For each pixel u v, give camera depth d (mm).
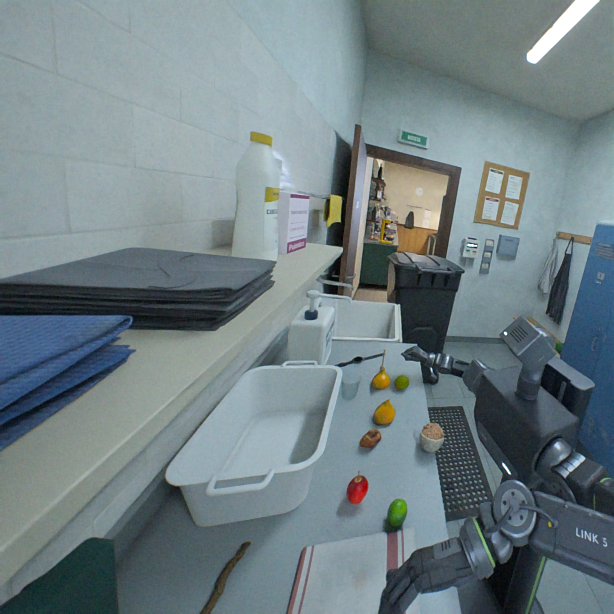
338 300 1864
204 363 267
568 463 612
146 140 453
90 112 367
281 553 541
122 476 494
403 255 2468
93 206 386
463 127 2897
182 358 268
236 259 457
